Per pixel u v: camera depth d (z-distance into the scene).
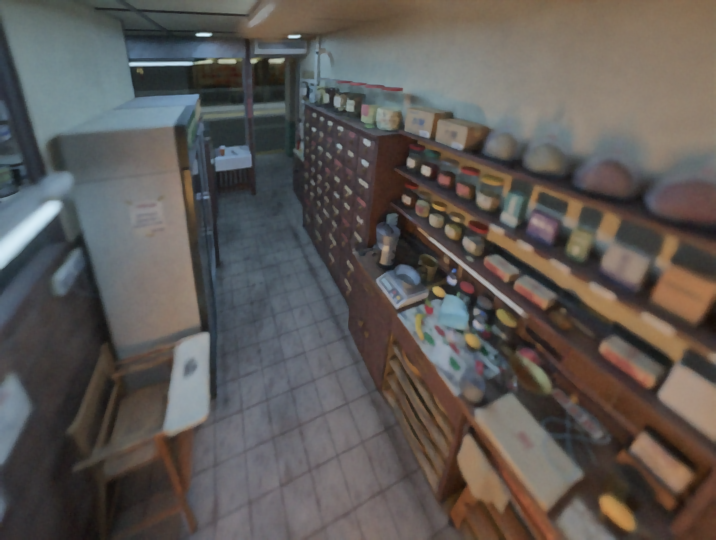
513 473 0.916
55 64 1.183
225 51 3.675
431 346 1.322
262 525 1.318
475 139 1.356
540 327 1.229
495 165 1.180
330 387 1.873
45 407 0.951
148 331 1.472
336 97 2.536
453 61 1.561
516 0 1.217
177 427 1.108
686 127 0.802
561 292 1.141
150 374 1.559
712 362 0.791
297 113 4.578
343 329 2.277
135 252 1.321
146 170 1.228
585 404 1.079
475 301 1.531
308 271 2.909
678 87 0.810
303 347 2.137
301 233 3.553
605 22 0.949
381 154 1.812
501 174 1.345
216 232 2.859
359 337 2.015
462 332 1.388
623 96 0.921
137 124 1.235
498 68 1.318
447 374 1.204
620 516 0.787
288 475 1.477
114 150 1.160
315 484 1.444
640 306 0.807
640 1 0.868
